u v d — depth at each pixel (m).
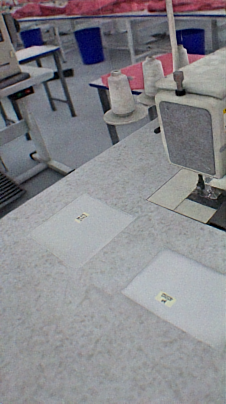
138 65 1.689
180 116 0.500
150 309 0.401
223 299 0.408
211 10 3.147
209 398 0.297
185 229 0.541
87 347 0.354
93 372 0.327
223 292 0.418
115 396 0.303
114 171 0.720
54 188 0.674
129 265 0.476
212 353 0.341
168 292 0.425
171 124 0.521
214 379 0.314
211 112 0.464
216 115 0.467
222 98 0.469
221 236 0.520
